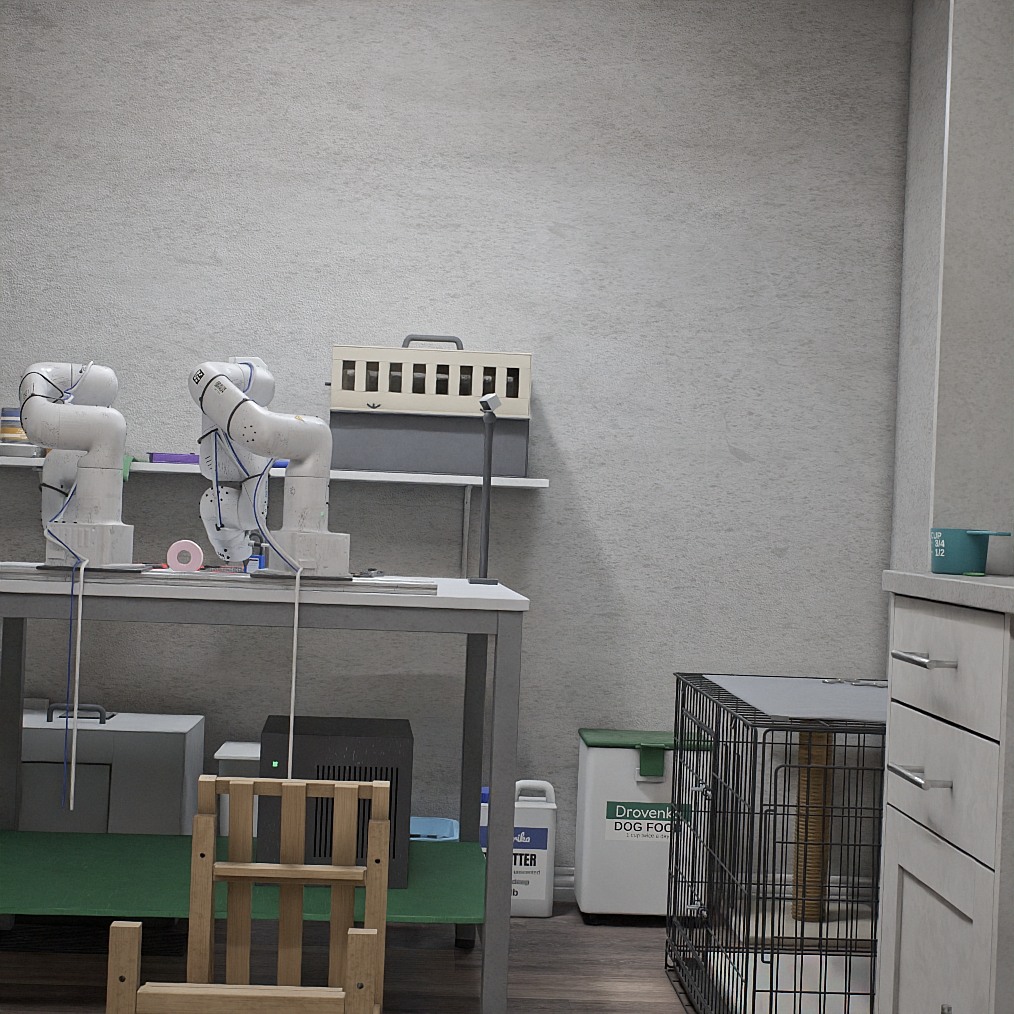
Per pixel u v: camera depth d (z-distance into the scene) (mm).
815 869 4204
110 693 4386
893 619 2528
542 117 4436
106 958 3699
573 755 4439
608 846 4166
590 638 4441
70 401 3191
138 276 4390
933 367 4161
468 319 4427
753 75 4461
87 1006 3346
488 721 4429
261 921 4083
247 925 2418
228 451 3281
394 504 4419
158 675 4392
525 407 4112
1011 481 2534
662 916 4304
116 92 4388
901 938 2448
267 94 4405
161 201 4393
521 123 4434
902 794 2444
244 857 2397
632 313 4446
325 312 4411
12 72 4377
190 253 4396
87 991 3447
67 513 3304
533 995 3550
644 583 4447
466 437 4105
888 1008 2470
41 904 3146
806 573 4466
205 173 4398
